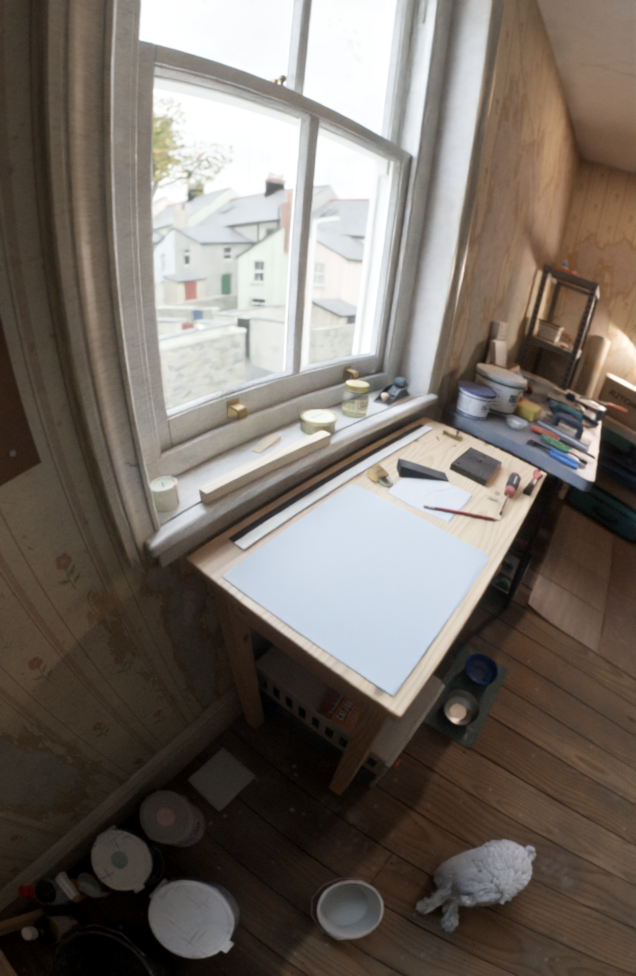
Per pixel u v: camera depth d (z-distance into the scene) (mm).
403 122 508
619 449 2122
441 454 974
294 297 679
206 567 621
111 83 118
